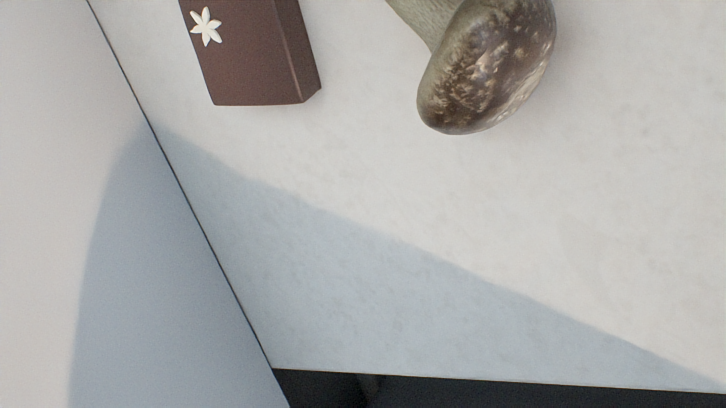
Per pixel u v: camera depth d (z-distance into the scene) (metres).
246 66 0.213
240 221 0.261
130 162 0.252
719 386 0.204
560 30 0.178
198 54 0.219
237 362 0.280
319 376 0.388
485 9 0.151
